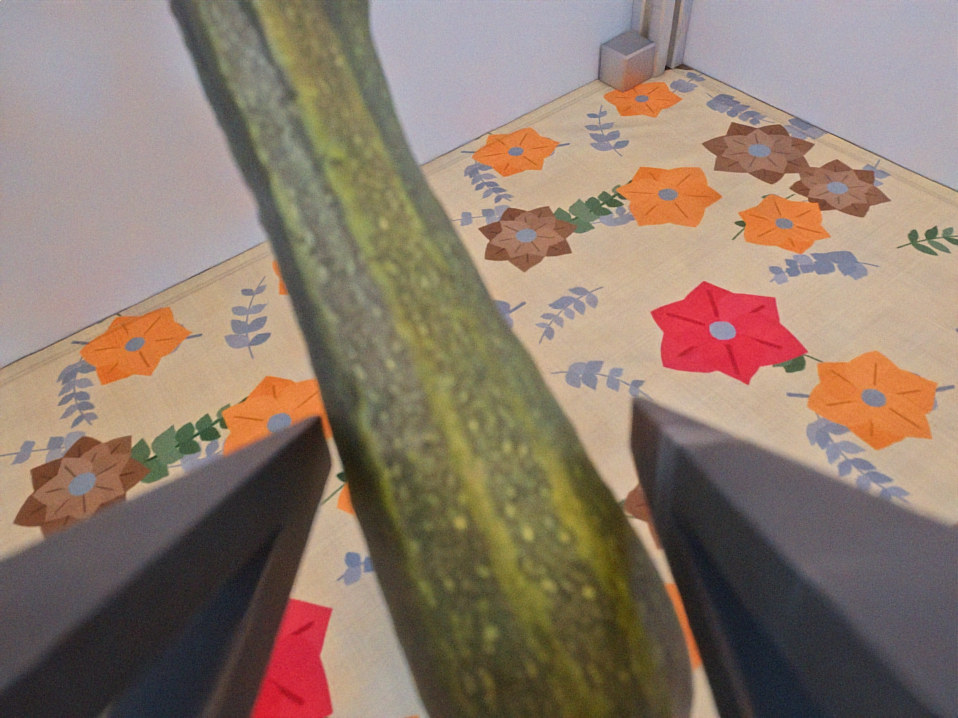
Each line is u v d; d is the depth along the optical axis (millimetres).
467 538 84
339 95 94
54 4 288
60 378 362
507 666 82
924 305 344
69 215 342
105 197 347
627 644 84
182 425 336
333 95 94
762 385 322
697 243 387
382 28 380
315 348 97
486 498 85
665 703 85
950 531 55
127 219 360
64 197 336
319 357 96
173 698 74
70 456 330
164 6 311
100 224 354
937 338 331
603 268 380
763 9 435
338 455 98
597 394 327
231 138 100
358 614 269
